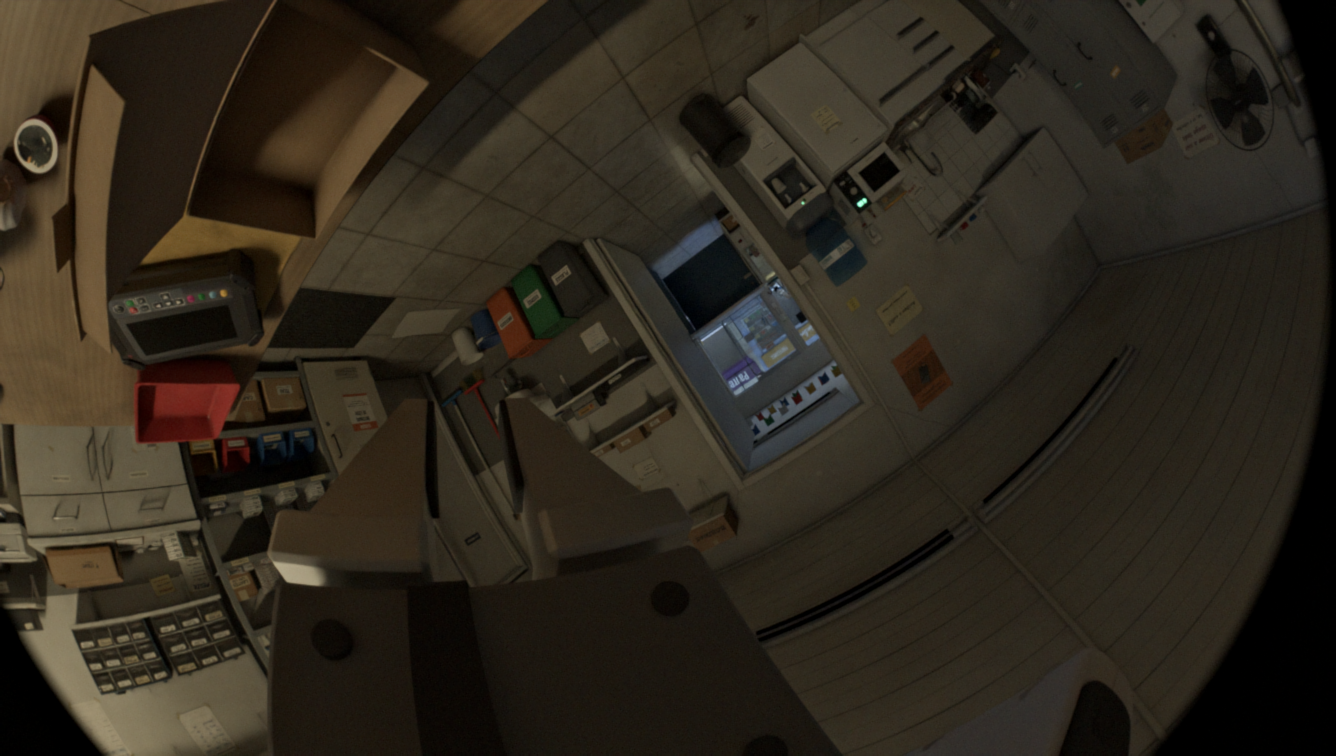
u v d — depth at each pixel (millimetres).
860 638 1043
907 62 1874
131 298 198
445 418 3325
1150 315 853
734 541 2430
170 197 156
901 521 1627
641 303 2994
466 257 2308
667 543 69
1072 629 324
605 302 2962
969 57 1715
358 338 2259
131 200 105
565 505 70
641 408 2781
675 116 2282
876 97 1939
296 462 1821
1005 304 1962
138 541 522
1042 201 1670
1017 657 420
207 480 1189
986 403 1917
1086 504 652
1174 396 473
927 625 857
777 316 7688
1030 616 513
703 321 4693
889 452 2159
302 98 260
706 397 2876
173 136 124
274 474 1627
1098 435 825
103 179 58
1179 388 460
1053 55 1057
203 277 275
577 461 88
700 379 3059
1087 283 1666
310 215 338
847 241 2151
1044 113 1602
